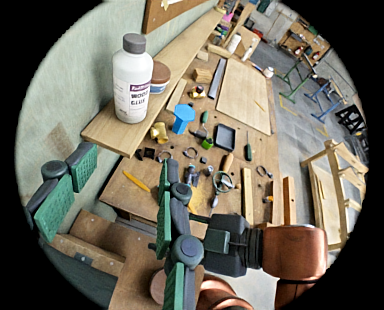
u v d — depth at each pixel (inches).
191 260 2.68
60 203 3.10
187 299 2.15
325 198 72.26
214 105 37.46
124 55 8.73
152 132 24.44
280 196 30.84
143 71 9.37
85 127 11.94
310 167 82.05
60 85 7.54
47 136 8.17
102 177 20.66
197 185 24.73
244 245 8.44
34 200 2.58
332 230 64.80
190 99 35.55
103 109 13.06
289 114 115.99
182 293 2.20
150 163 24.83
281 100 122.83
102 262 11.69
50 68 6.26
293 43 196.36
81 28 6.74
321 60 198.56
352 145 144.60
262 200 28.69
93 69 9.70
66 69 7.41
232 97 40.99
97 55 9.36
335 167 65.72
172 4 14.78
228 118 36.88
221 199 26.02
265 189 30.31
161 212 3.65
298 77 175.16
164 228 3.11
